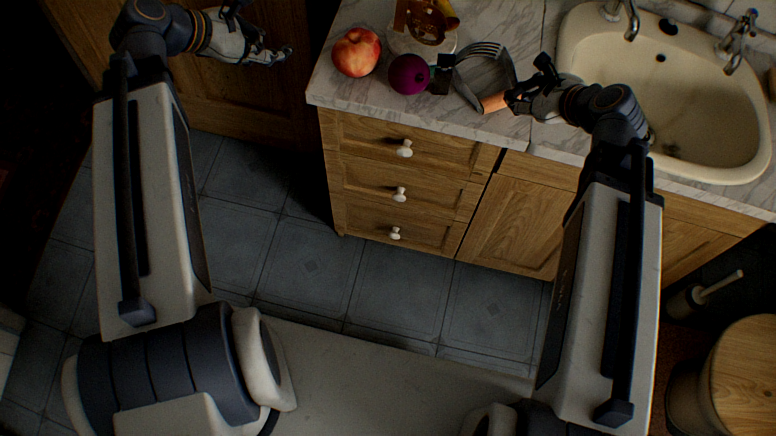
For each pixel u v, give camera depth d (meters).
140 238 0.427
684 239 1.204
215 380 0.376
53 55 2.052
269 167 1.873
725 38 1.028
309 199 1.833
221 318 0.398
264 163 1.878
